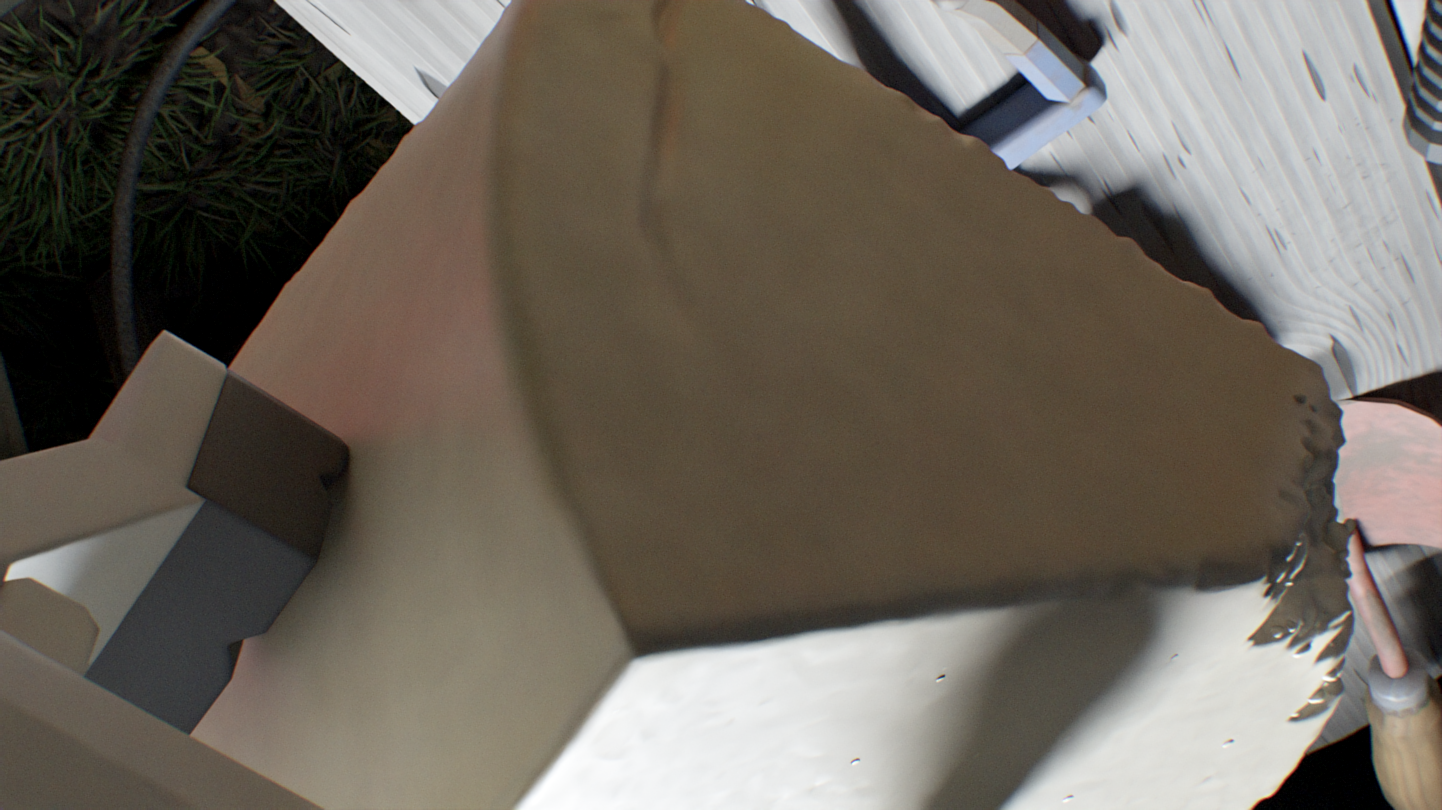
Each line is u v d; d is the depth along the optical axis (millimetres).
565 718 139
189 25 1618
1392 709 924
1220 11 575
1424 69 607
